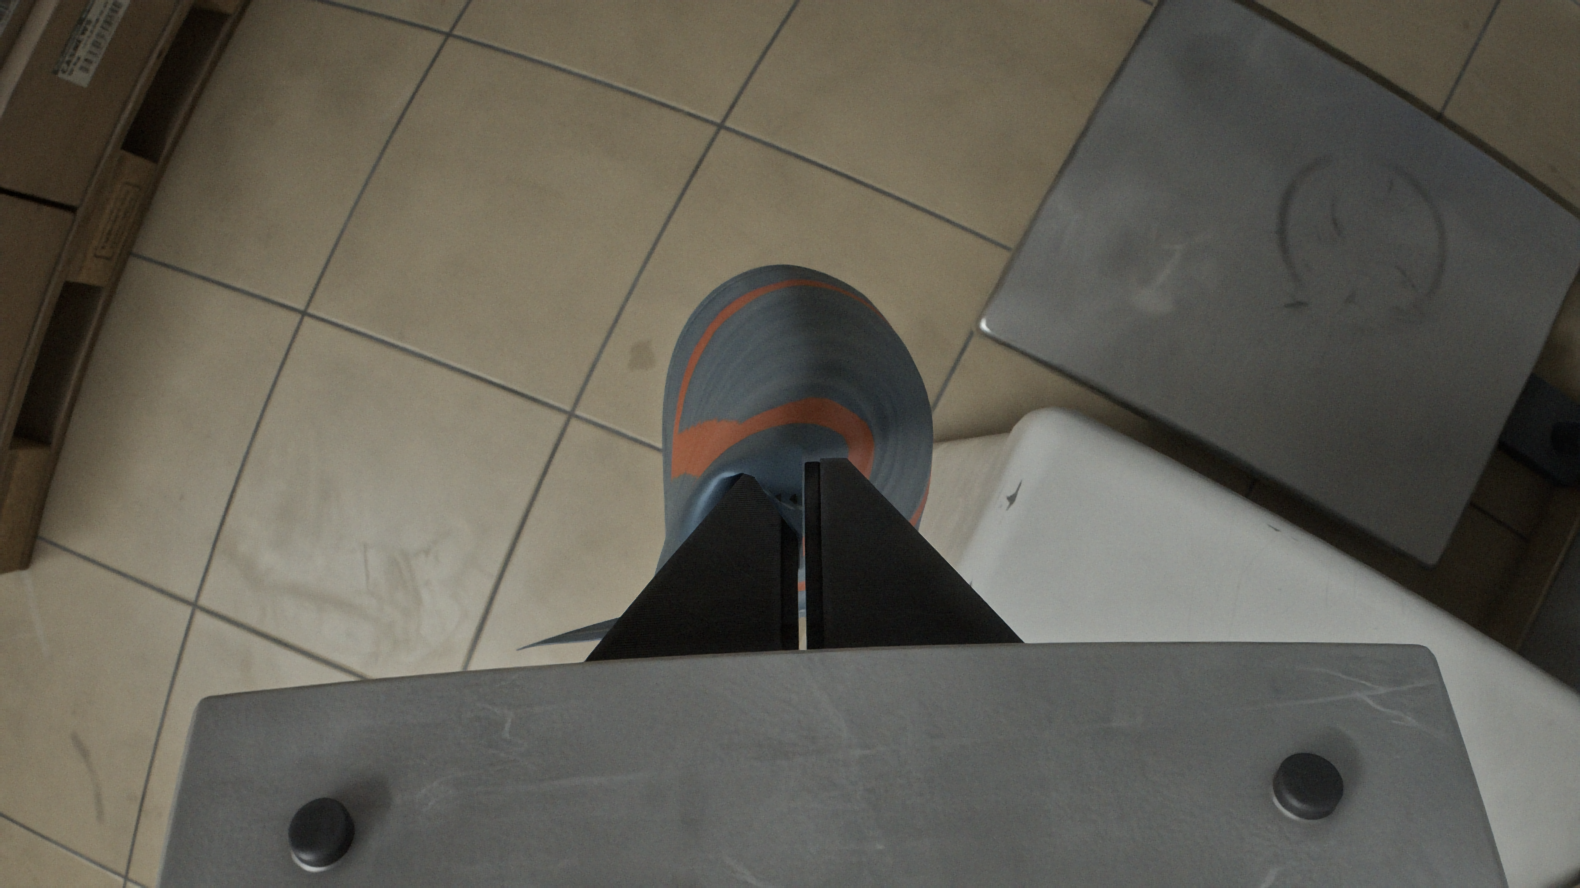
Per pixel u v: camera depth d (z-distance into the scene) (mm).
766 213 1160
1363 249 1171
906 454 239
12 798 1153
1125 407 1201
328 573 1178
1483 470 1267
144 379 1058
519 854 101
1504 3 1206
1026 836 109
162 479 1099
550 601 1241
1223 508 496
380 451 1152
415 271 1100
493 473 1187
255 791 100
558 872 101
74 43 687
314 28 974
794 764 109
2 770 1140
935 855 107
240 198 1021
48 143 744
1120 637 503
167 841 96
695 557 150
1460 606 1430
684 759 108
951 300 1225
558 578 1235
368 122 1031
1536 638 1356
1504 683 540
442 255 1101
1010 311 1134
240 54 960
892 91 1141
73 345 1002
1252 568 504
